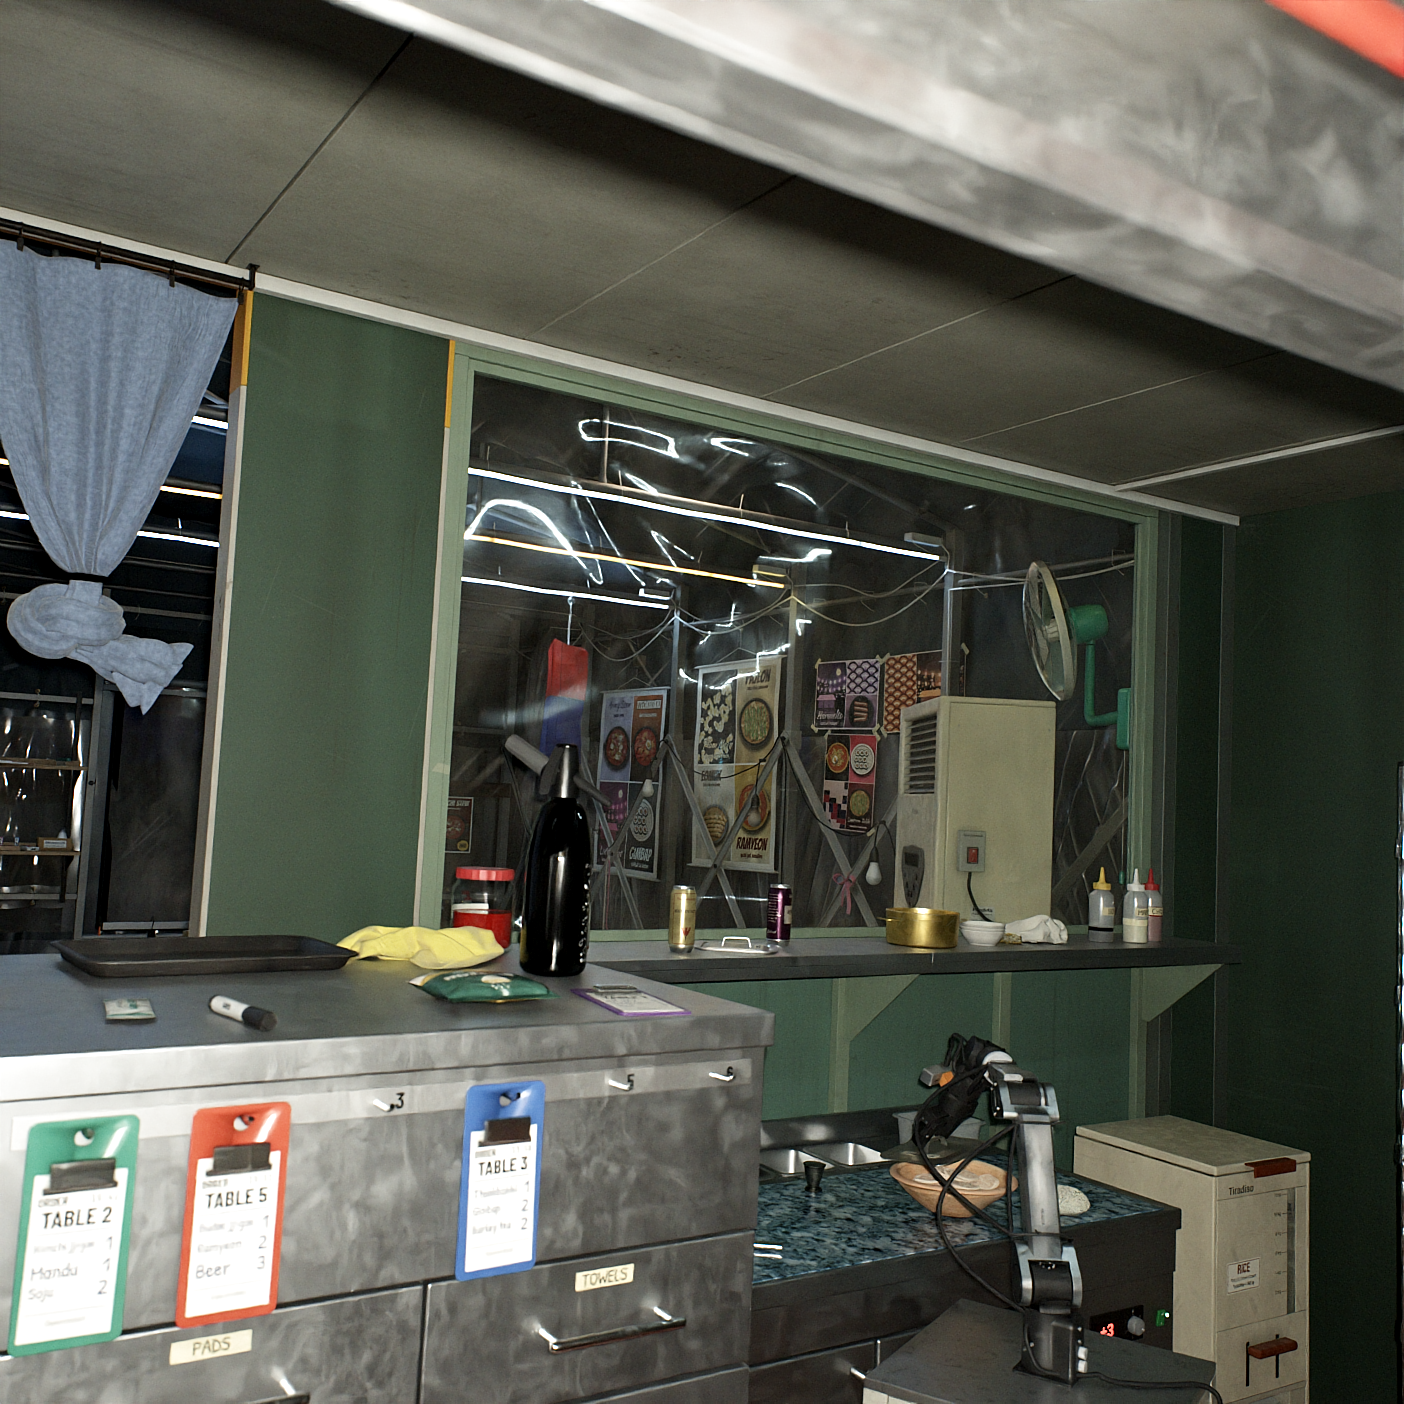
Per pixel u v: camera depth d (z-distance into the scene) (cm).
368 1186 132.5
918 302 246.3
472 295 253.6
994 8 55.4
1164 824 382.7
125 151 203.2
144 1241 121.4
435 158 199.8
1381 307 62.6
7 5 166.7
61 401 226.2
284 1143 126.4
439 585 268.8
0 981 155.2
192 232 231.5
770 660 612.0
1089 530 467.2
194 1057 123.1
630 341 274.5
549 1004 156.0
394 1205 133.9
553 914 179.0
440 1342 136.0
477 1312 138.2
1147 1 60.7
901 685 540.4
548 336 273.9
